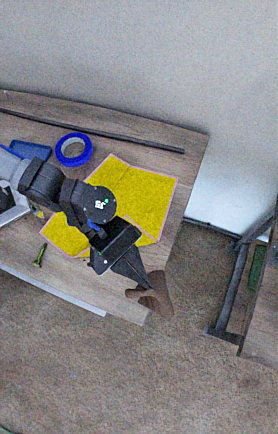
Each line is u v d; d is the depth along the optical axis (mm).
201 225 1545
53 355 1399
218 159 951
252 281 1266
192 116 799
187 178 775
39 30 661
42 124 886
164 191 764
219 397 1264
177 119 839
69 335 1434
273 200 1044
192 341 1380
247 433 1178
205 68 613
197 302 1449
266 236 1390
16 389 1338
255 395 1248
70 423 1263
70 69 786
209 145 898
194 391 1287
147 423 1244
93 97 886
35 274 710
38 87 929
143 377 1333
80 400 1307
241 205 1195
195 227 1595
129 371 1349
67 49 706
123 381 1332
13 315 1488
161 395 1293
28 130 883
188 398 1277
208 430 1205
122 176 781
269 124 695
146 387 1313
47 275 707
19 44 736
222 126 786
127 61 684
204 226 1542
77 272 705
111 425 1251
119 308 667
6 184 797
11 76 911
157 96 775
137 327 1427
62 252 723
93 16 572
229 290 1285
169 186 768
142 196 763
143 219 739
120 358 1376
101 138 845
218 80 632
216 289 1465
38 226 757
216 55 564
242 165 924
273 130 708
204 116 778
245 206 1188
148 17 531
